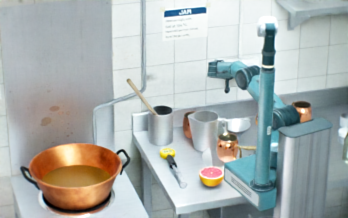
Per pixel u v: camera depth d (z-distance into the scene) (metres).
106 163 4.078
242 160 3.493
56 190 3.810
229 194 3.777
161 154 4.027
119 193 4.051
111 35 4.051
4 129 4.090
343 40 4.414
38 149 4.179
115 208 3.940
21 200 3.992
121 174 3.971
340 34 4.395
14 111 4.066
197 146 4.103
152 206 4.490
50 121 4.138
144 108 4.252
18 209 4.033
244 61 4.262
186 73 4.240
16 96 4.039
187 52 4.197
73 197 3.826
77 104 4.142
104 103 4.168
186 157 4.056
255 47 4.289
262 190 3.284
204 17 4.145
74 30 3.991
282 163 3.272
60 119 4.149
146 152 4.096
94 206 3.920
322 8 4.026
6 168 4.174
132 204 3.970
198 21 4.145
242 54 4.284
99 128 4.225
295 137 3.208
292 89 4.444
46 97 4.084
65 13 3.946
